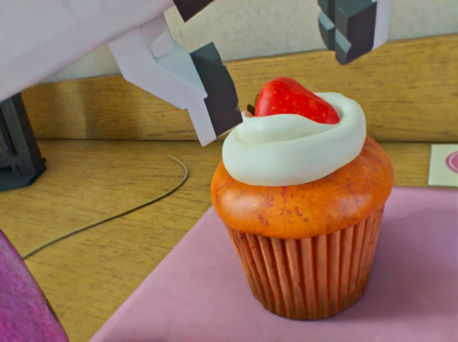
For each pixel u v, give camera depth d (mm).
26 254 244
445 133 258
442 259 168
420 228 189
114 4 70
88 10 69
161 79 94
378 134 281
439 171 229
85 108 437
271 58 303
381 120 277
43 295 162
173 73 95
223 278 187
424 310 146
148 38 85
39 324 133
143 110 392
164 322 169
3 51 67
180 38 358
